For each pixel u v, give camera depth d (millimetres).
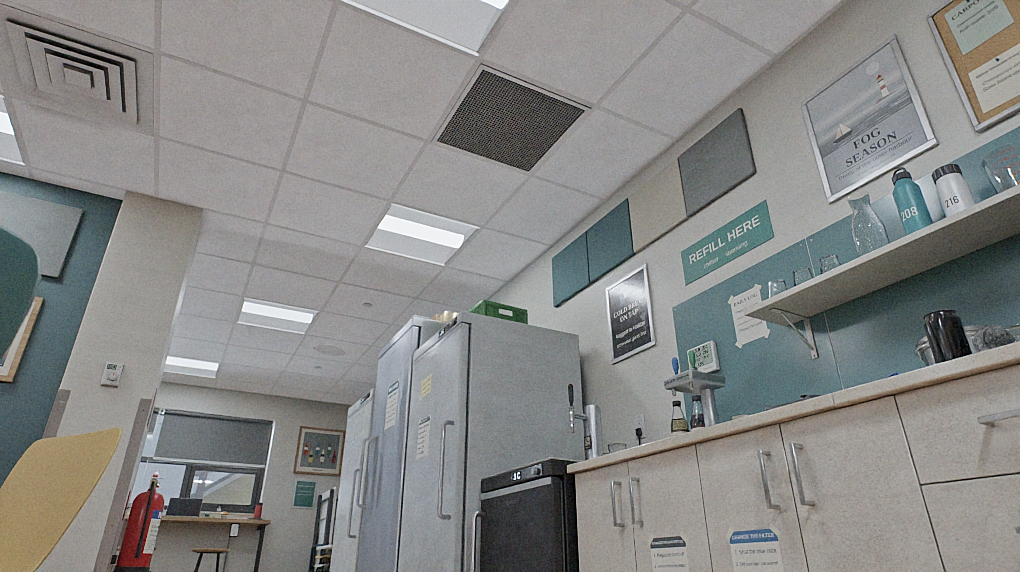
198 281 4493
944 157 1863
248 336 5512
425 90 2735
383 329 5356
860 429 1303
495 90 2727
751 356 2359
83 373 2998
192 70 2629
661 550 1746
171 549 6209
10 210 3212
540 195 3483
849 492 1296
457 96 2767
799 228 2286
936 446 1165
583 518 2105
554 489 2180
